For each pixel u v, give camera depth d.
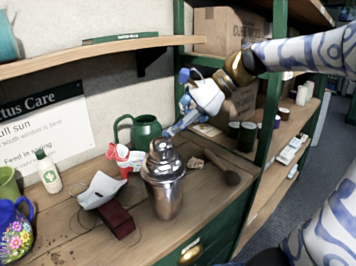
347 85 4.327
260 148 0.598
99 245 0.368
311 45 0.231
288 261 0.205
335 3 3.936
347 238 0.141
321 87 1.292
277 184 1.052
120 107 0.679
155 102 0.779
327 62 0.215
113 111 0.665
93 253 0.347
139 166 0.529
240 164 0.631
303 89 1.124
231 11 0.613
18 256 0.291
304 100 1.160
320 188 1.606
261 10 0.985
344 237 0.143
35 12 0.372
